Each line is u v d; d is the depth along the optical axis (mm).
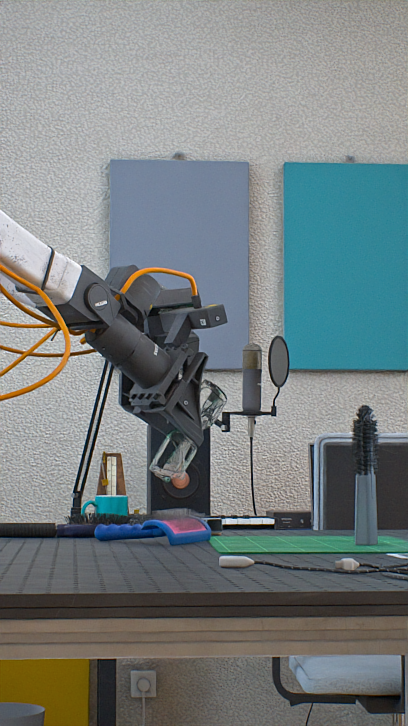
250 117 4317
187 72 4312
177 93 4305
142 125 4289
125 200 4231
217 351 4225
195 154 4296
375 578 1522
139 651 1352
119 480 3713
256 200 4301
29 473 4191
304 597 1359
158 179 4243
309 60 4344
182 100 4304
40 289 1828
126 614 1344
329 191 4281
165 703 4176
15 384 4206
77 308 1864
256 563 1675
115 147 4278
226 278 4240
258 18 4341
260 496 4240
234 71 4323
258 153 4312
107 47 4297
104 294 1890
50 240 4244
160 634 1364
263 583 1456
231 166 4262
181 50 4315
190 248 4237
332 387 4280
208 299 4232
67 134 4270
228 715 4188
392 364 4264
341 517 3138
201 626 1359
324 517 3139
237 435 4247
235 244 4249
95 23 4300
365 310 4267
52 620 1347
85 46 4292
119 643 1352
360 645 1371
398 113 4355
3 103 4261
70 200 4257
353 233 4279
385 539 2304
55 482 4195
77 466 4204
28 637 1353
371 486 2141
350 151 4335
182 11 4323
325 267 4266
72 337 4229
